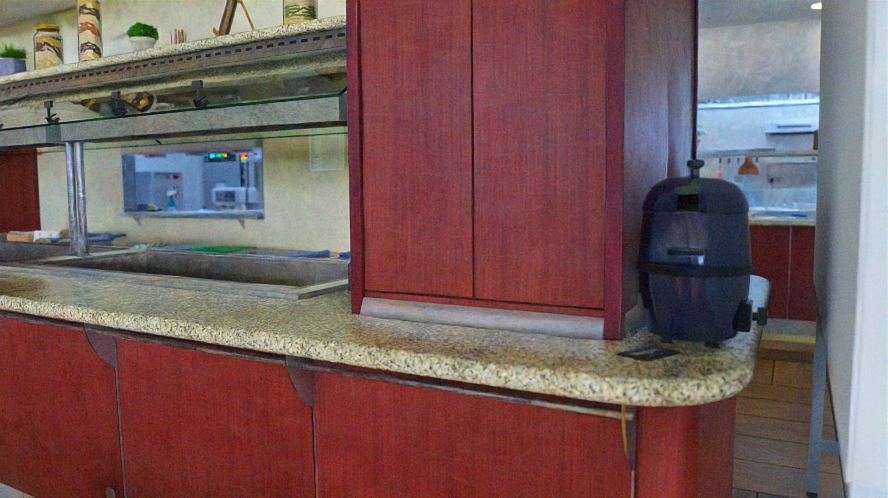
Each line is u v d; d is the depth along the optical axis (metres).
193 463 1.719
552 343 1.178
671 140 1.637
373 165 1.421
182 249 2.985
